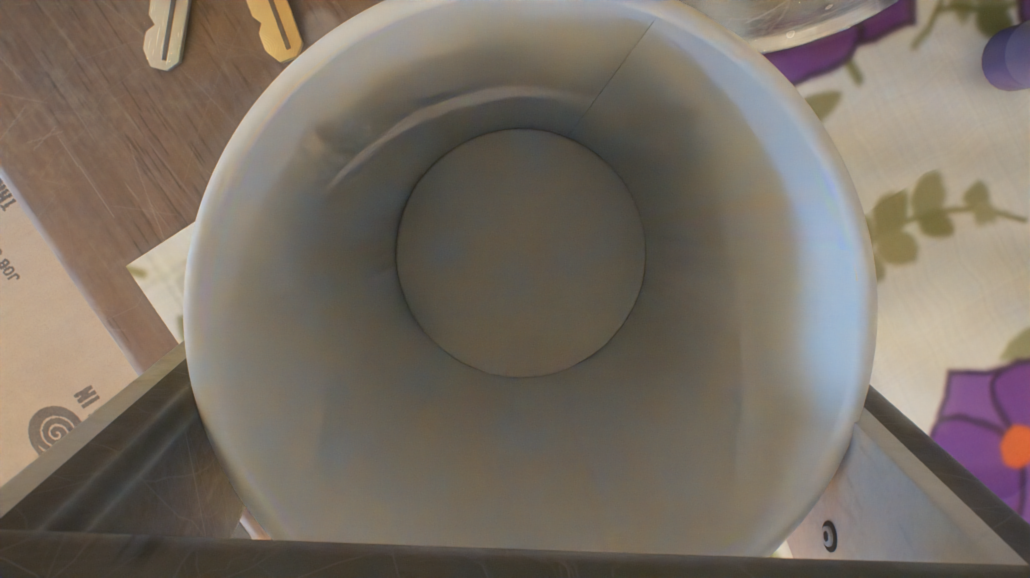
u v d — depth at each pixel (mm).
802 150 78
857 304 78
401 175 144
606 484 113
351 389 117
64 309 988
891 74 165
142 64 166
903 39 164
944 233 170
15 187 170
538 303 165
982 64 161
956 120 166
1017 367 175
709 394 112
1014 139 167
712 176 108
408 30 78
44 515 58
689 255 133
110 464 66
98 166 169
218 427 80
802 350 90
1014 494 179
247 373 88
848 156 167
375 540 92
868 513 76
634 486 109
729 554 84
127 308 174
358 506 96
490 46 93
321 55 74
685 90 91
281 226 95
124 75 166
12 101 167
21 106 167
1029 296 172
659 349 139
